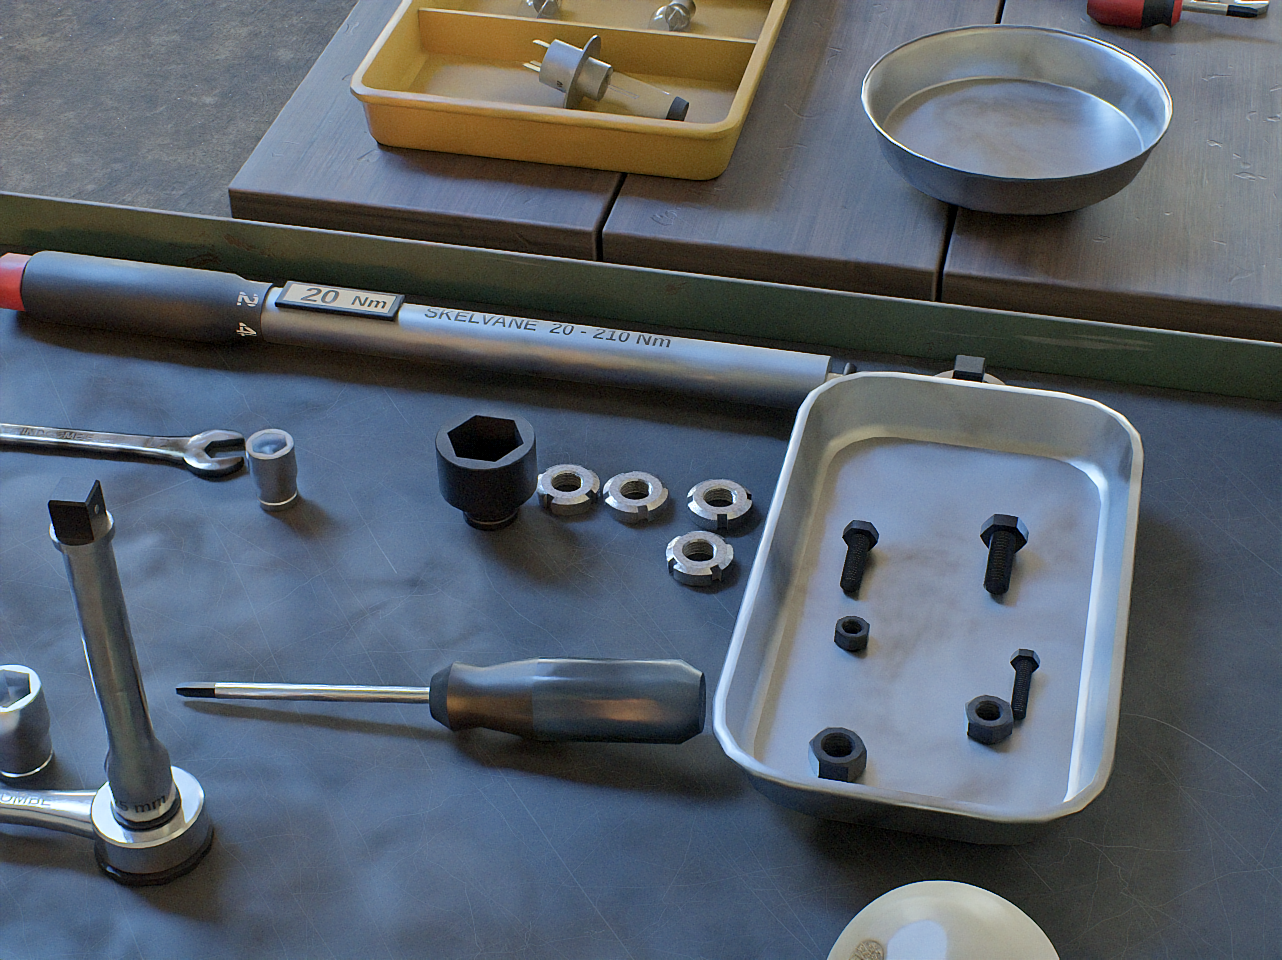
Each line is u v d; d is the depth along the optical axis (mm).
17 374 1008
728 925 759
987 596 862
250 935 759
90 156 2798
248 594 892
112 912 767
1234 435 962
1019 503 904
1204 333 1038
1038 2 1253
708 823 795
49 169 2775
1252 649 860
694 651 863
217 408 987
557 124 1101
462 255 1035
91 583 703
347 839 792
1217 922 757
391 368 1008
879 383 933
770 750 800
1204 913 761
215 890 774
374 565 905
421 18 1198
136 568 905
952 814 746
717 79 1180
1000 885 771
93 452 964
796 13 1247
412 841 790
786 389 958
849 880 774
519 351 980
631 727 804
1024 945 662
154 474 952
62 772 819
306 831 795
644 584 893
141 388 999
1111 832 789
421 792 808
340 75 1200
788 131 1148
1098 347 986
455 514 929
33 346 1025
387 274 1052
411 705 843
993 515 873
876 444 935
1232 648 860
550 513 928
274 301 1002
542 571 900
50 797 786
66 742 830
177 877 778
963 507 903
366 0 1266
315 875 779
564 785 810
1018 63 1150
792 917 762
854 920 691
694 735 811
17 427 969
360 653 865
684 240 1073
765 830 792
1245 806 798
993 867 778
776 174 1116
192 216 1057
